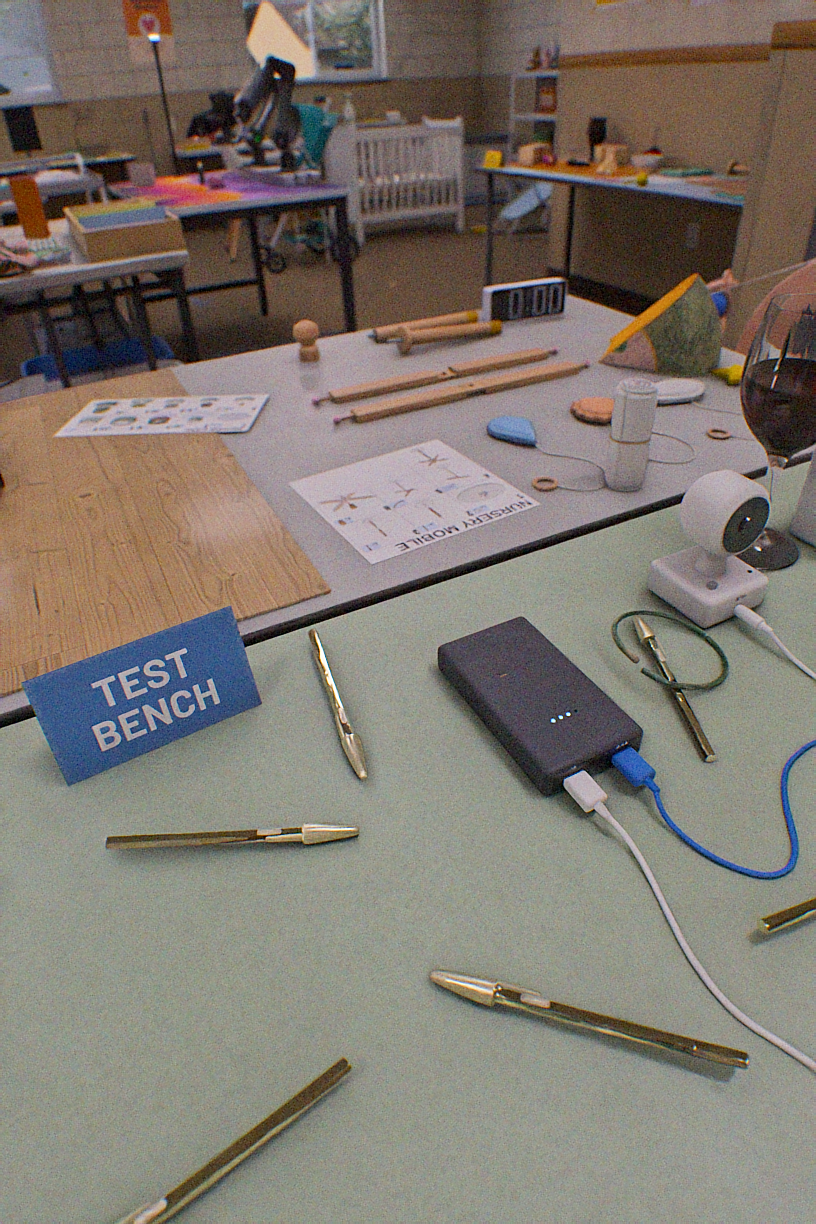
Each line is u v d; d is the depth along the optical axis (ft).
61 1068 1.060
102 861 1.362
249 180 10.532
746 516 1.713
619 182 9.704
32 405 3.405
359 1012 1.119
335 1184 0.931
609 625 1.878
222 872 1.335
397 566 2.145
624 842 1.350
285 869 1.336
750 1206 0.883
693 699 1.646
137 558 2.227
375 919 1.248
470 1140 0.968
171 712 1.591
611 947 1.186
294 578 2.099
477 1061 1.053
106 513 2.476
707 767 1.485
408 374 3.399
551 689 1.584
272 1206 0.912
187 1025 1.110
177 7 20.655
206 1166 0.919
